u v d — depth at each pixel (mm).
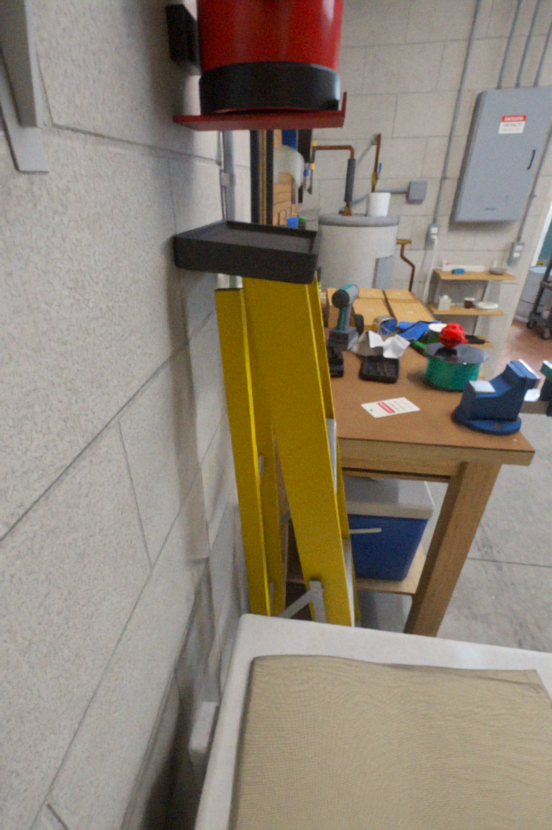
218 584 826
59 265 260
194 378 567
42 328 249
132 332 369
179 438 522
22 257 228
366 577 1363
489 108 2176
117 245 331
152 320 411
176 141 438
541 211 2461
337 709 464
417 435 917
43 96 236
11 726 247
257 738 447
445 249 2640
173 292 463
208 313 613
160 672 510
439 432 928
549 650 1396
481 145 2259
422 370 1235
